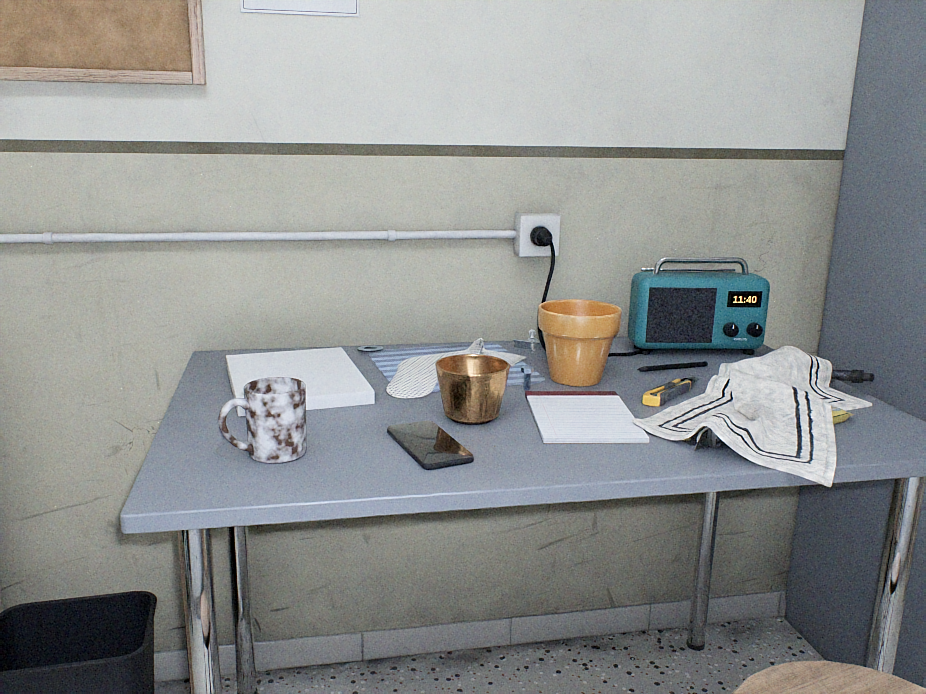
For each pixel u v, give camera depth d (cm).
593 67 160.4
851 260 173.0
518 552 185.2
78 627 153.3
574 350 137.7
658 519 190.0
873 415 129.3
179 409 126.6
